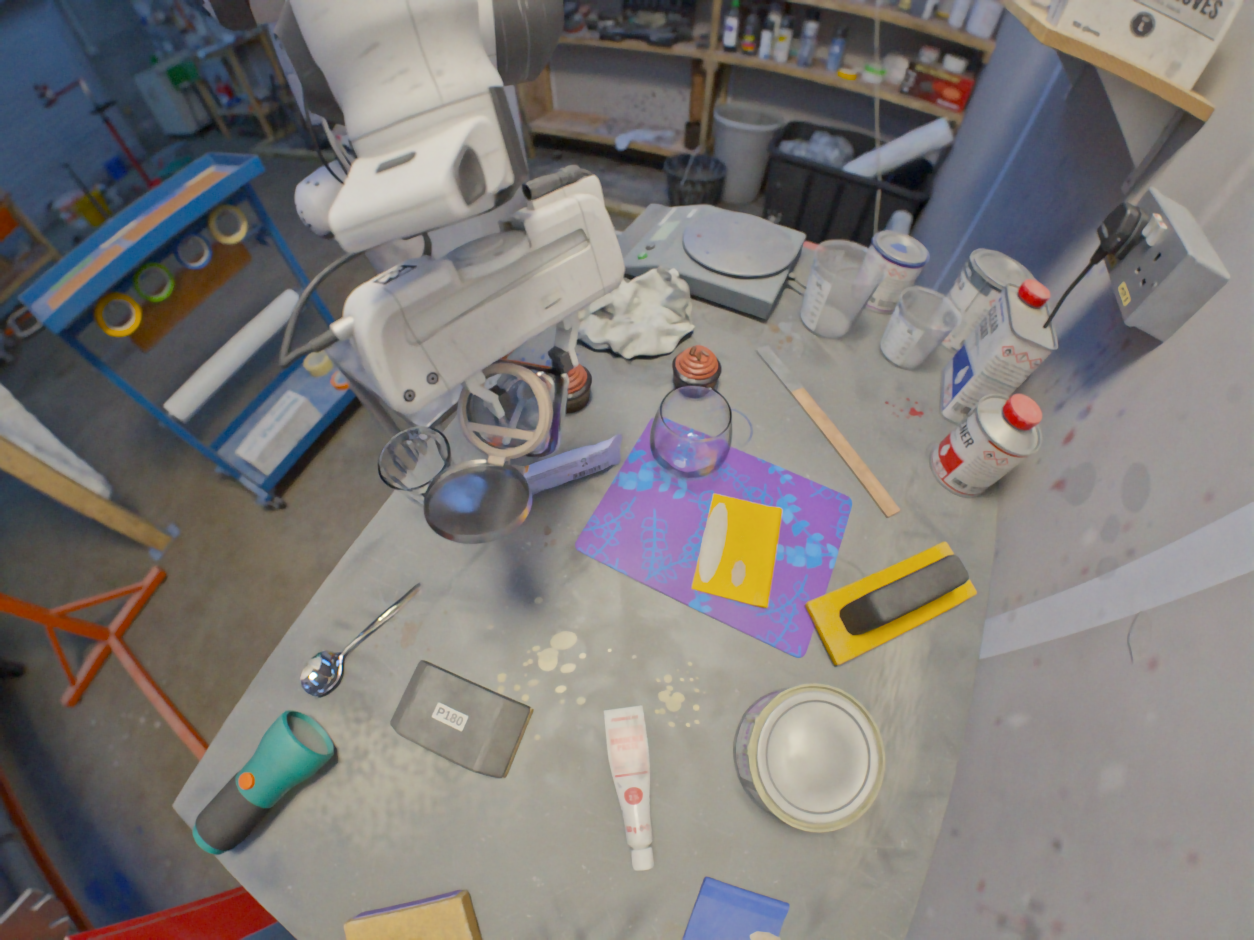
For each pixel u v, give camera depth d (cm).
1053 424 45.1
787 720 35.4
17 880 44.5
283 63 44.1
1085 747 25.0
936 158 192.7
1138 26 24.5
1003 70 107.5
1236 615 17.6
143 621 131.6
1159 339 30.2
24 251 234.8
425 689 39.3
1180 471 25.4
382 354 23.7
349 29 14.6
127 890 89.3
